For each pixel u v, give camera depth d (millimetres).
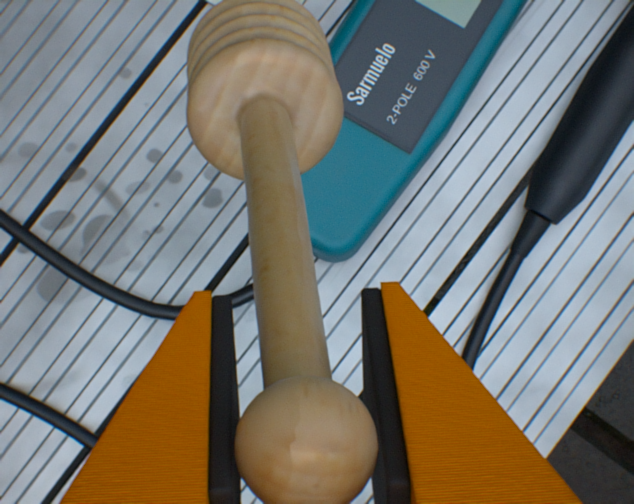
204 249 515
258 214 174
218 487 132
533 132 520
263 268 163
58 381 510
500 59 523
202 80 206
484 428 136
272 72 205
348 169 489
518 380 510
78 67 523
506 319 512
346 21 496
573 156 499
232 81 205
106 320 513
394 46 493
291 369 143
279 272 160
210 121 207
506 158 518
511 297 514
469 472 131
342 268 515
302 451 131
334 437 132
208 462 135
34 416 510
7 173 519
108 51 523
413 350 148
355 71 492
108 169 517
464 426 137
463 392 141
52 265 510
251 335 513
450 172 517
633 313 514
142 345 512
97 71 523
